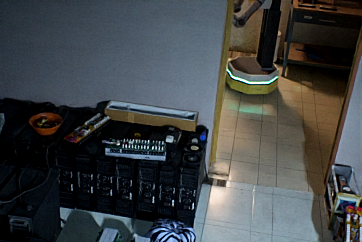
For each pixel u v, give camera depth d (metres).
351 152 4.183
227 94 5.911
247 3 6.711
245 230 3.958
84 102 4.369
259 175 4.590
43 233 3.405
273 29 5.702
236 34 6.922
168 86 4.176
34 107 4.353
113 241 3.431
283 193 4.389
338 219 3.766
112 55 4.130
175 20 3.915
